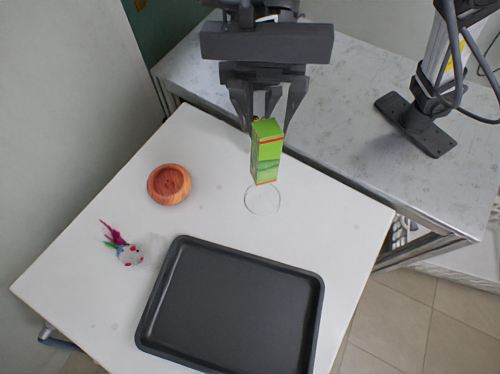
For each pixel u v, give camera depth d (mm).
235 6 327
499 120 475
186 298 560
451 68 513
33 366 1067
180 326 540
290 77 324
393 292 1369
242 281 574
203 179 676
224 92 757
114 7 746
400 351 1268
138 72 920
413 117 661
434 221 616
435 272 1319
